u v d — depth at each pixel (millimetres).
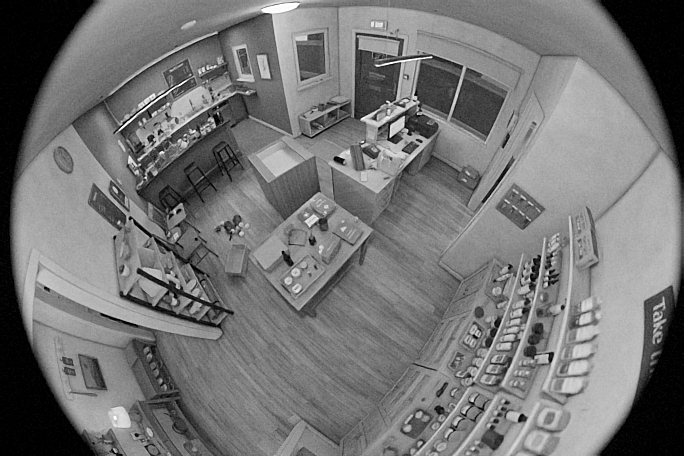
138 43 331
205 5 382
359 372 1823
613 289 338
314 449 1068
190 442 888
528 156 912
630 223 305
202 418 1302
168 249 1607
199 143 2746
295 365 1852
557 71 563
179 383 1502
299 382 1747
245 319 2098
